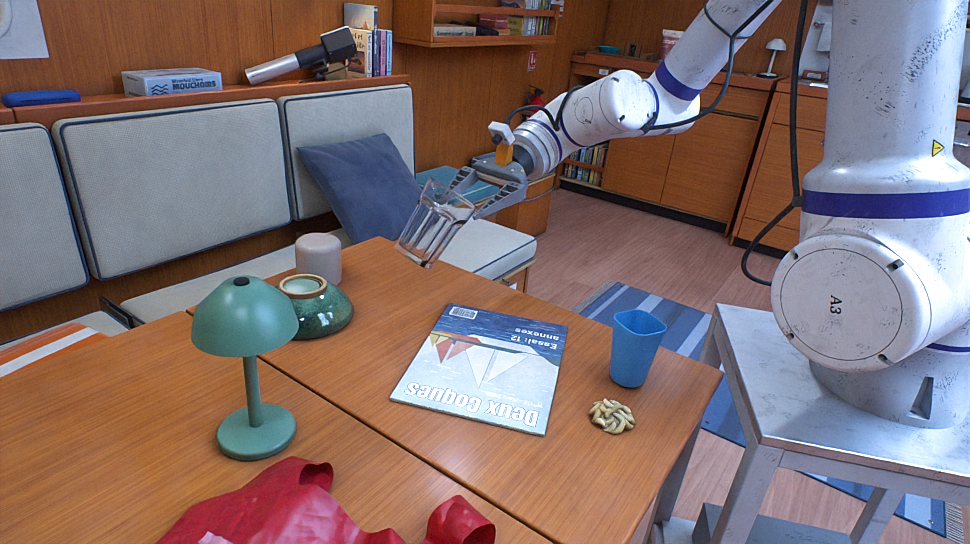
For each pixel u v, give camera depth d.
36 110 1.292
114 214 1.432
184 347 0.841
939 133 0.586
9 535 0.549
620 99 0.924
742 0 0.852
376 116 2.073
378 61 2.181
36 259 1.316
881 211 0.595
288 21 1.978
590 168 3.903
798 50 0.652
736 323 0.997
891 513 1.130
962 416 0.783
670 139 3.512
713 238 3.475
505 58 3.104
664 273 2.960
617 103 0.920
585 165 3.917
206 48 1.779
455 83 2.825
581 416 0.775
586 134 0.994
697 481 1.671
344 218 1.801
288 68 1.891
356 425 0.724
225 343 0.577
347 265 1.125
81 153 1.346
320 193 1.940
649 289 2.778
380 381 0.807
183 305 1.453
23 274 1.301
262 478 0.609
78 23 1.489
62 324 1.344
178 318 0.909
